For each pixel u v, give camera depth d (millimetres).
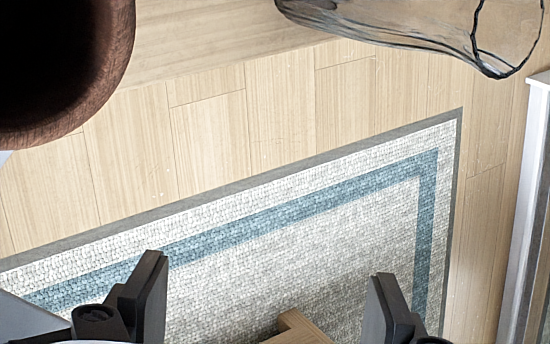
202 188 1548
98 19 305
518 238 2308
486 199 2166
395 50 1716
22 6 416
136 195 1460
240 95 1513
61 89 314
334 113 1681
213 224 1595
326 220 1792
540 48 2047
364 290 1984
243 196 1613
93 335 151
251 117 1550
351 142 1747
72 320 158
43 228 1368
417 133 1864
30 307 598
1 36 415
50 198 1353
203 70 521
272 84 1549
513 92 2047
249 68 1500
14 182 1299
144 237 1504
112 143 1385
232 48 527
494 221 2238
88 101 293
